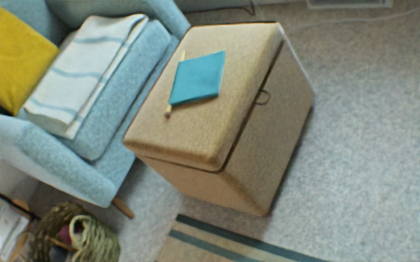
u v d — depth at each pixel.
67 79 1.475
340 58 1.499
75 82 1.426
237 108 1.047
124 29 1.433
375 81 1.359
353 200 1.164
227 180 1.062
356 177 1.201
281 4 1.867
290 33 1.720
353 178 1.204
